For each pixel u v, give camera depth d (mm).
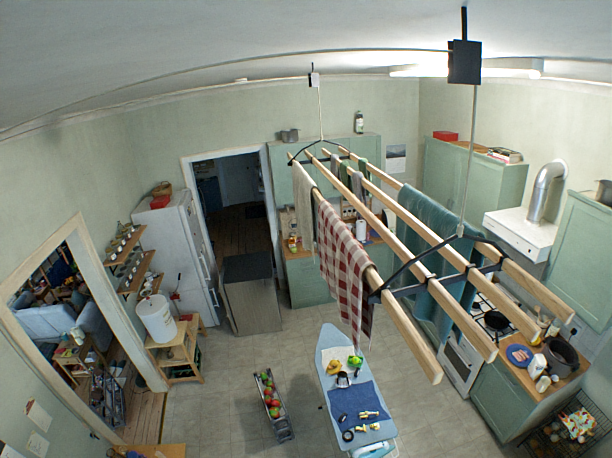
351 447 1496
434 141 2812
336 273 826
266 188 3582
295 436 2347
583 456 1477
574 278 1467
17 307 3097
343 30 589
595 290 1308
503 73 924
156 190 3132
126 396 2701
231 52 761
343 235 774
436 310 955
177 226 2949
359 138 3210
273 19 449
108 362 3123
